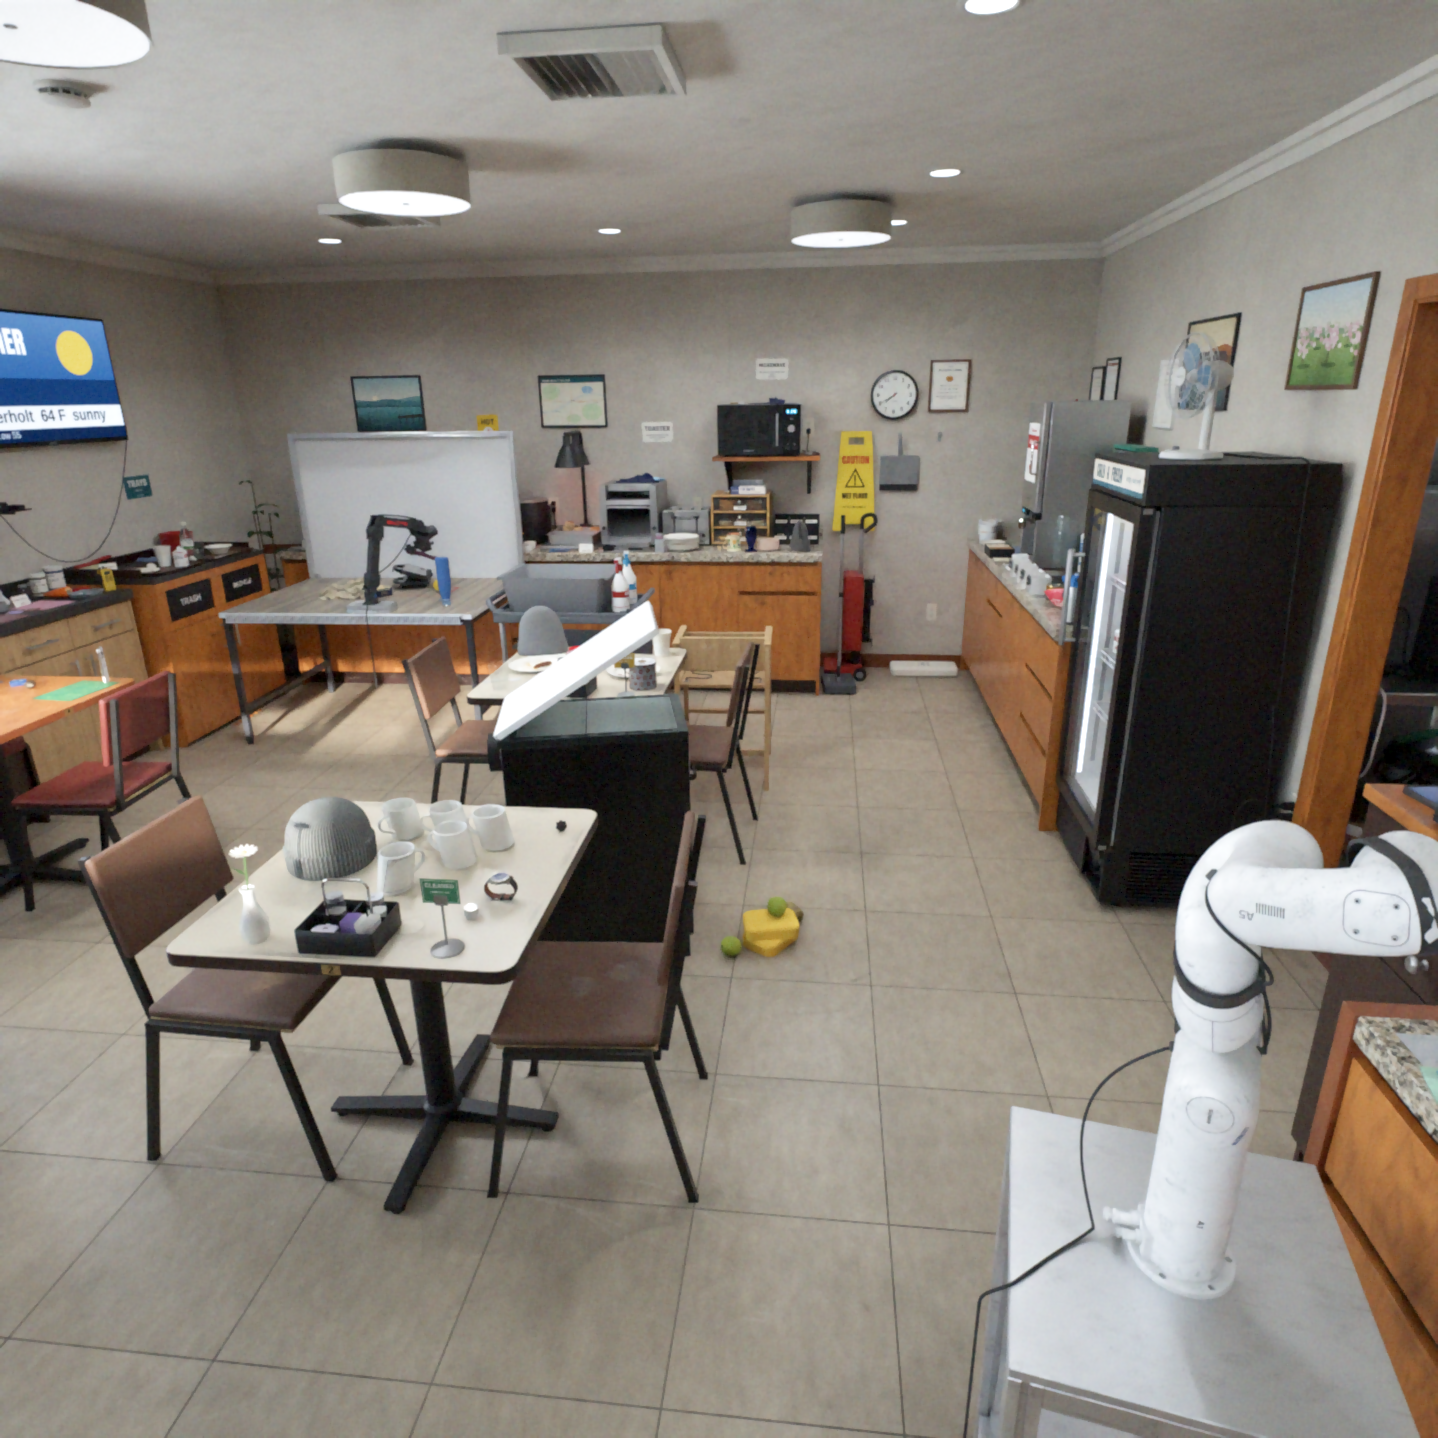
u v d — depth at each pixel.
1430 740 3.492
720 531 6.127
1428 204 2.505
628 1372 1.810
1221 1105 1.033
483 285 5.898
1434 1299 1.230
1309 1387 1.017
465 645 5.998
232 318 6.143
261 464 6.451
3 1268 2.048
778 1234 2.102
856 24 2.164
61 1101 2.536
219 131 2.940
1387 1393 1.010
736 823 4.120
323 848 2.150
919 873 3.669
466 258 5.678
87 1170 2.306
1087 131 3.090
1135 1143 1.349
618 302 5.841
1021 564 4.643
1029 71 2.500
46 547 4.801
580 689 3.445
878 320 5.707
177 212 4.179
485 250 5.382
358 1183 2.256
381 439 5.521
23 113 2.729
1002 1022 2.796
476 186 3.756
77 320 4.864
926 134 3.097
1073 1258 1.172
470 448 5.493
